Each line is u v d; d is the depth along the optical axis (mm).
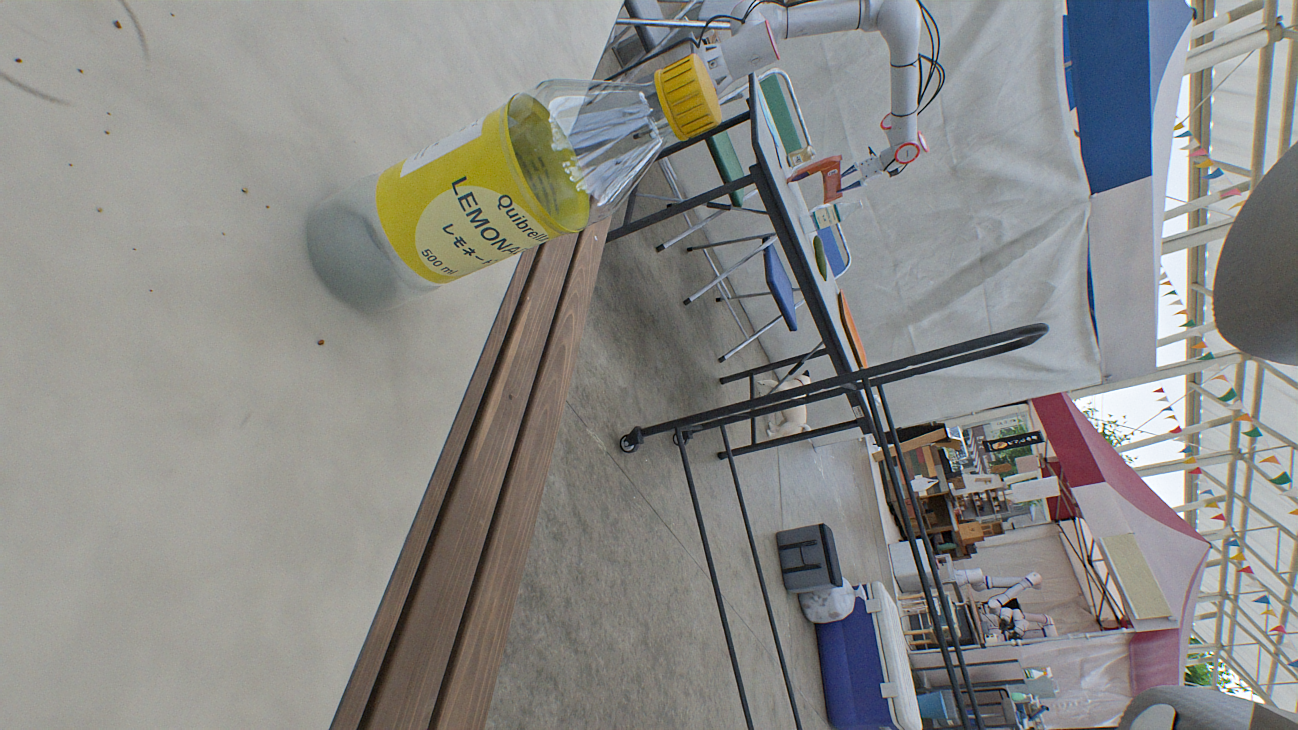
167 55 299
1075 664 6388
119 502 232
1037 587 7729
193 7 318
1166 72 4087
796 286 4209
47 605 207
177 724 229
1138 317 4094
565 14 784
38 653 202
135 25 289
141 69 285
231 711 246
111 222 257
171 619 237
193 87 306
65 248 240
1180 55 4240
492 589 820
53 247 236
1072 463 7157
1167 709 63
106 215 256
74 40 263
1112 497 6728
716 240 4044
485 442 889
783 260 4085
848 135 3505
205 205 295
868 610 3652
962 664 2165
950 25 3099
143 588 232
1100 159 3466
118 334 248
